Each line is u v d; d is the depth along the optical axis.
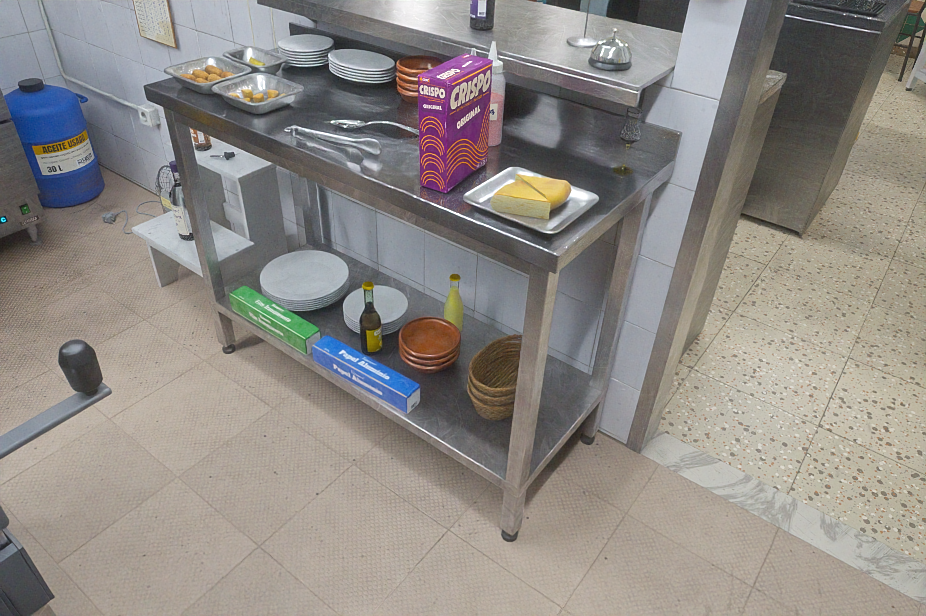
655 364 1.731
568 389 1.804
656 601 1.565
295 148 1.412
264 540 1.657
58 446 1.866
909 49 4.571
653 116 1.427
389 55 1.770
